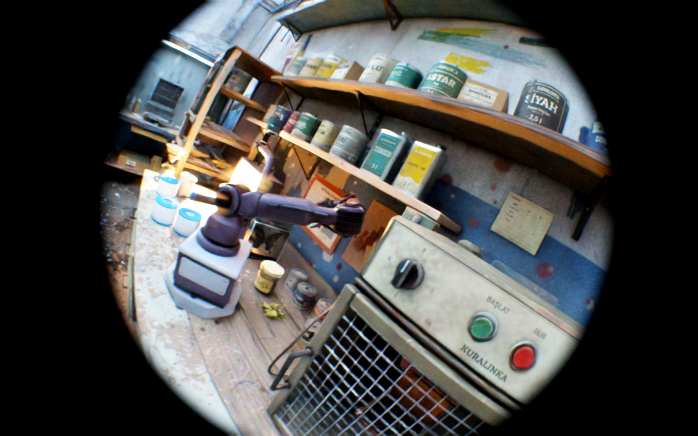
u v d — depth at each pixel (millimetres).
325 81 973
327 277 1027
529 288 427
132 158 2116
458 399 204
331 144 1009
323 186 1154
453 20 920
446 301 261
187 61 2336
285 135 1050
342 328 384
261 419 360
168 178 1004
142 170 2274
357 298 315
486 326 218
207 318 543
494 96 556
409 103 758
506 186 681
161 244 681
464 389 205
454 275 263
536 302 215
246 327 611
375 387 571
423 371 238
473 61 824
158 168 2411
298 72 1287
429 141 881
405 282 283
